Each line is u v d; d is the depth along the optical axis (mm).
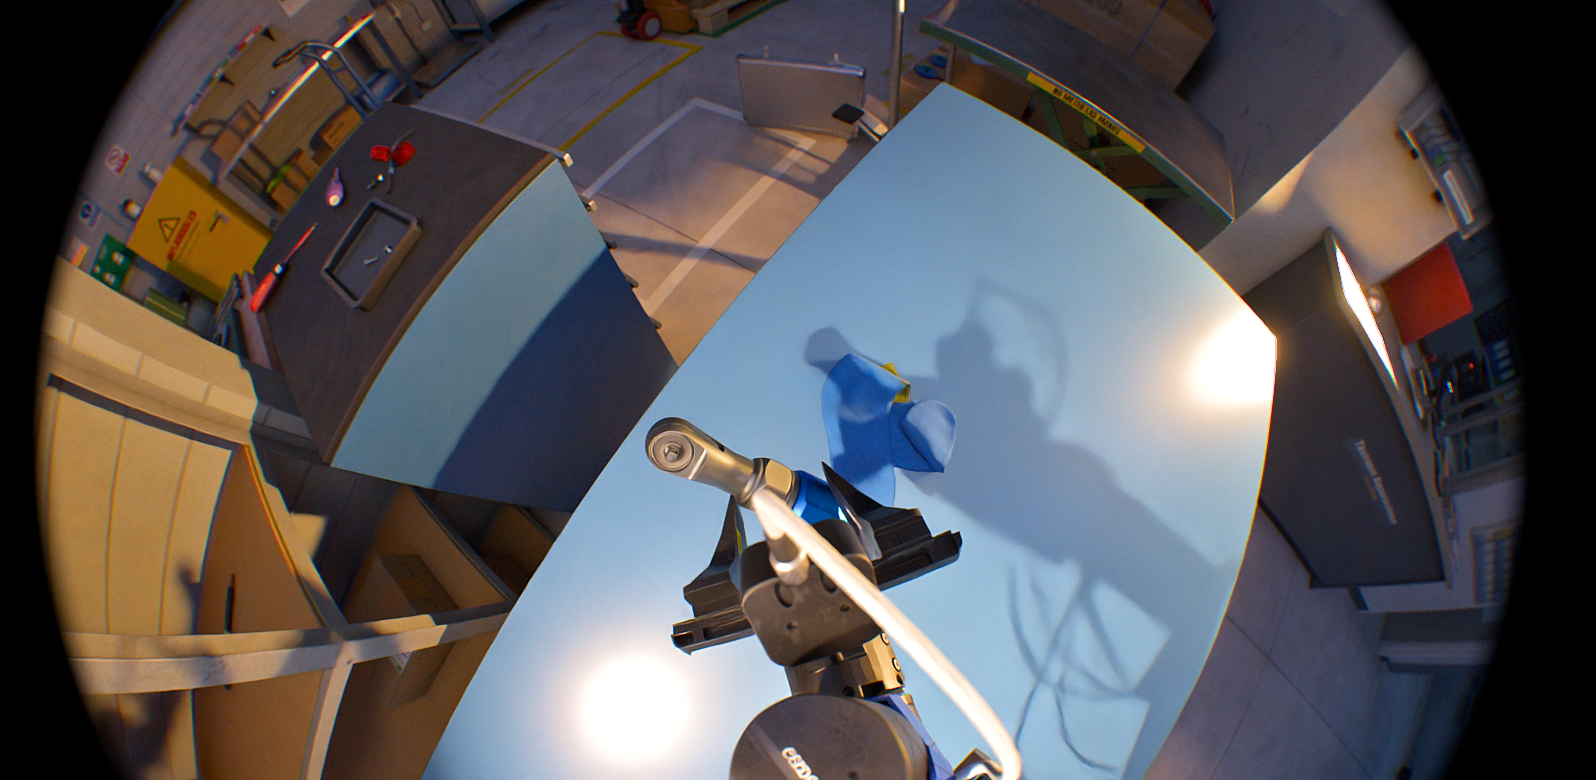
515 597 695
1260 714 965
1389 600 713
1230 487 458
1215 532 445
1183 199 1102
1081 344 508
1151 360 504
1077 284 529
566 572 454
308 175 1515
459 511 981
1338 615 1011
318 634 262
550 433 756
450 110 1782
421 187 410
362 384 347
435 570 677
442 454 521
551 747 405
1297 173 457
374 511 692
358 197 422
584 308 647
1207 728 994
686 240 1450
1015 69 673
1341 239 443
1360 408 519
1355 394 519
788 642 156
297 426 444
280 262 381
